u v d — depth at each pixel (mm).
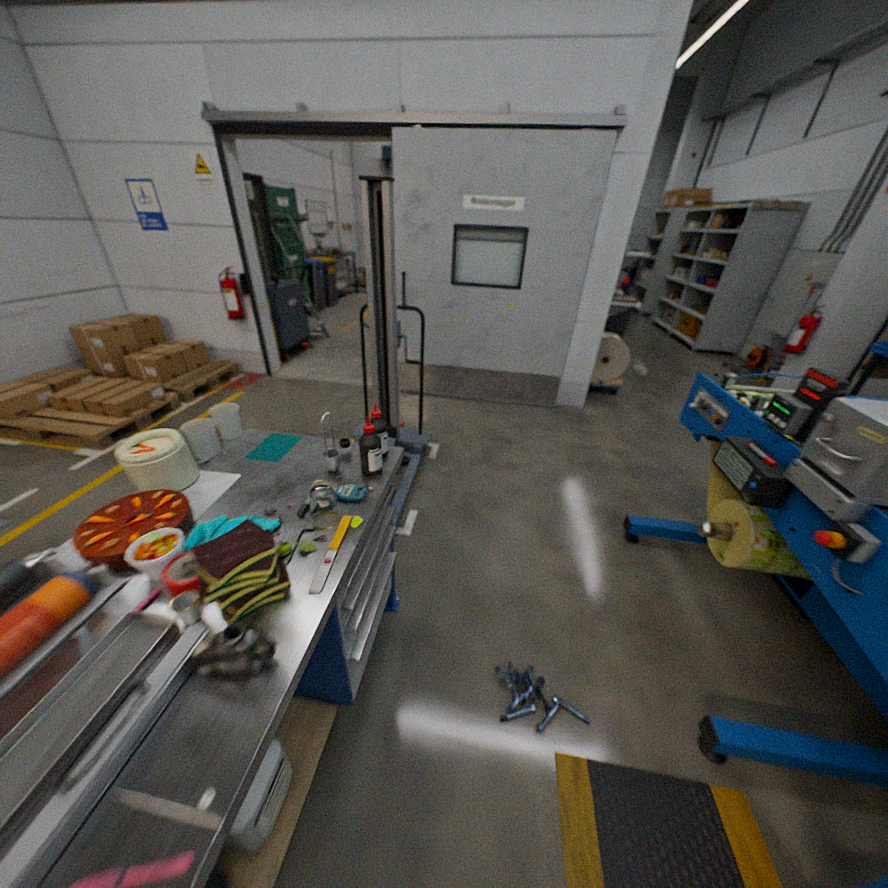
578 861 1078
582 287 3246
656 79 2517
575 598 1850
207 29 2774
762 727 1268
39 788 509
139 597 785
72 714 598
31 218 3205
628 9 2377
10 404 2823
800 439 1244
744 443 1385
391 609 1752
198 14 2738
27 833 458
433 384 3888
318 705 1249
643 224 9222
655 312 7414
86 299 3703
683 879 1057
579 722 1386
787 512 1224
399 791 1198
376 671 1513
